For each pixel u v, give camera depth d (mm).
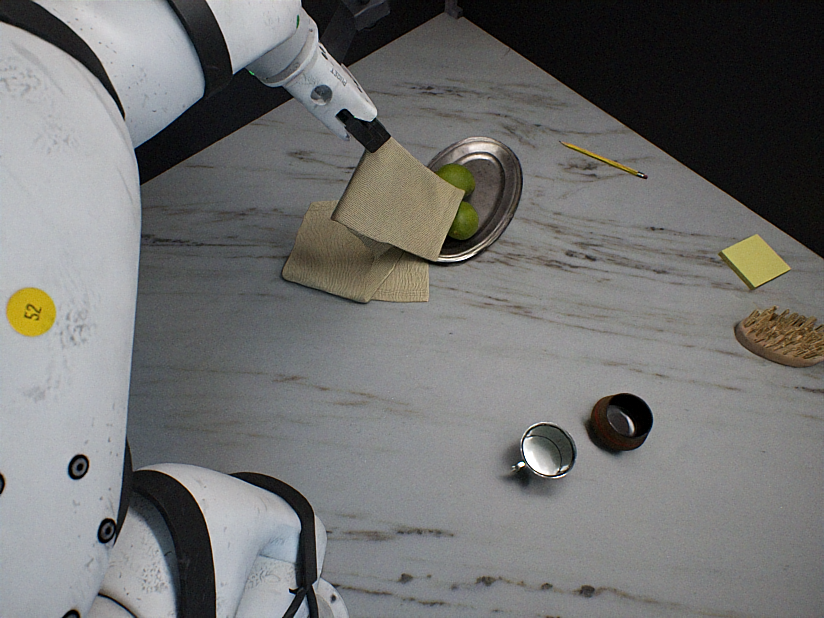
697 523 667
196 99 295
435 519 671
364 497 684
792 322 775
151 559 274
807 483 689
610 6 872
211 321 805
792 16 687
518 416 733
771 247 861
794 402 740
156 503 273
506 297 821
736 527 665
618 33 889
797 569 642
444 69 1067
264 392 751
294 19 352
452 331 794
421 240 811
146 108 274
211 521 292
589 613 622
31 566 131
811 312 805
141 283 837
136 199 182
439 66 1071
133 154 184
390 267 841
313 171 943
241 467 703
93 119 163
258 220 893
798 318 757
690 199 908
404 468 701
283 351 781
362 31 1034
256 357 777
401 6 1058
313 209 900
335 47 507
